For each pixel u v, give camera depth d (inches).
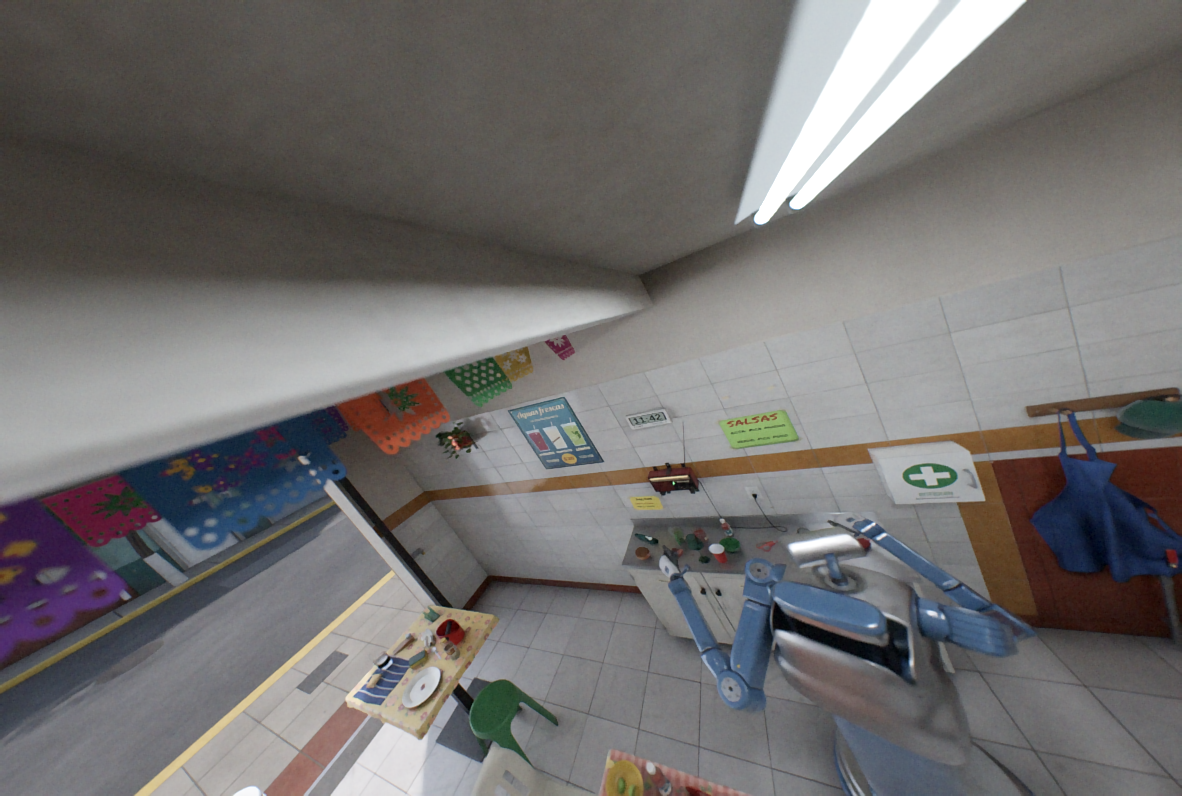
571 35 9.01
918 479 60.04
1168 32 27.02
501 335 19.01
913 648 33.64
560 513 107.06
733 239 59.13
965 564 67.73
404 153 11.25
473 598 131.41
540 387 88.89
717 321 65.82
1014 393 53.79
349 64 7.79
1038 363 51.21
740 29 10.87
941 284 51.68
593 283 38.42
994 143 44.05
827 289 57.20
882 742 39.70
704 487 82.89
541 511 110.25
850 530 60.48
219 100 7.60
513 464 105.51
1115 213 42.85
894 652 34.19
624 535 100.54
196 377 7.89
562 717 80.84
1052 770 50.82
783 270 58.36
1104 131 40.60
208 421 7.85
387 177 12.15
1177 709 52.40
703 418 75.25
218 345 8.45
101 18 5.67
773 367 65.33
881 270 53.58
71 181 7.44
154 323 7.66
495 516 120.92
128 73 6.54
